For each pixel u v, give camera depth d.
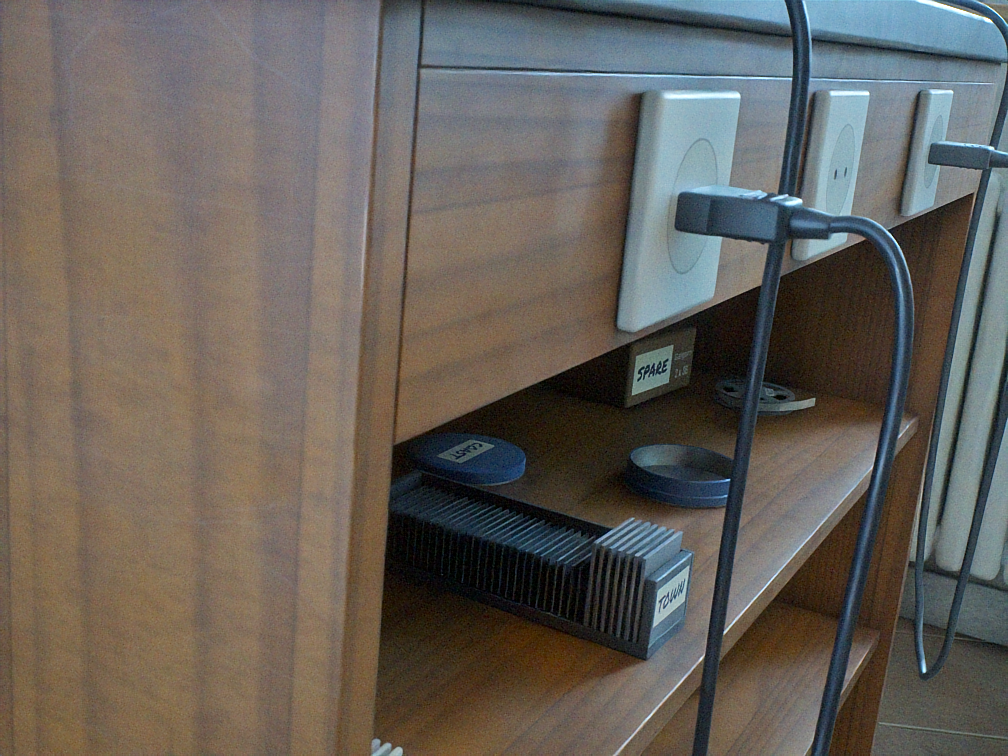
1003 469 1.852
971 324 1.842
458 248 0.339
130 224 0.338
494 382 0.374
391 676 0.644
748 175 0.549
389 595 0.734
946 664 1.937
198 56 0.315
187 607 0.355
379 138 0.296
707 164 0.472
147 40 0.322
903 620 2.077
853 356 1.234
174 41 0.318
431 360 0.339
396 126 0.301
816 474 1.011
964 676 1.904
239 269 0.322
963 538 1.904
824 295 1.236
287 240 0.312
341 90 0.296
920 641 1.006
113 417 0.355
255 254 0.318
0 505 0.387
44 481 0.375
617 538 0.696
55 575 0.381
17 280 0.364
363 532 0.326
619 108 0.414
